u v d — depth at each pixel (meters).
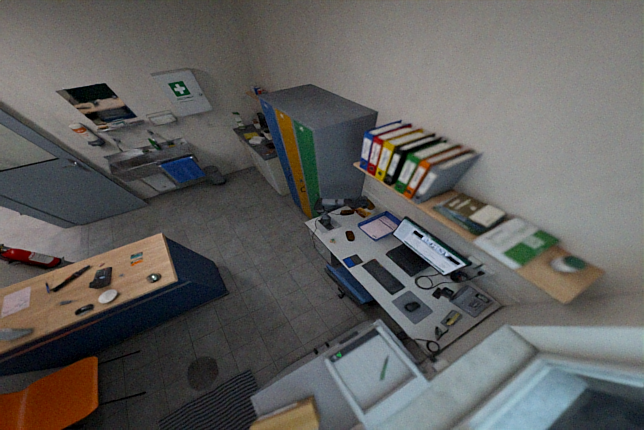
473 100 0.905
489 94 0.848
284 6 1.502
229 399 1.713
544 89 0.718
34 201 2.539
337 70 1.454
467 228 1.044
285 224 2.927
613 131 0.652
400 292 1.559
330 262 2.329
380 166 1.252
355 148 1.571
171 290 1.615
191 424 1.625
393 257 1.669
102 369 1.891
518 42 0.702
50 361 1.645
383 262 1.728
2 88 1.873
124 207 3.136
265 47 2.055
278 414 0.994
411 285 1.591
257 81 2.730
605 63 0.593
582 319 0.858
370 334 1.126
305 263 2.512
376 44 1.111
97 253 2.734
